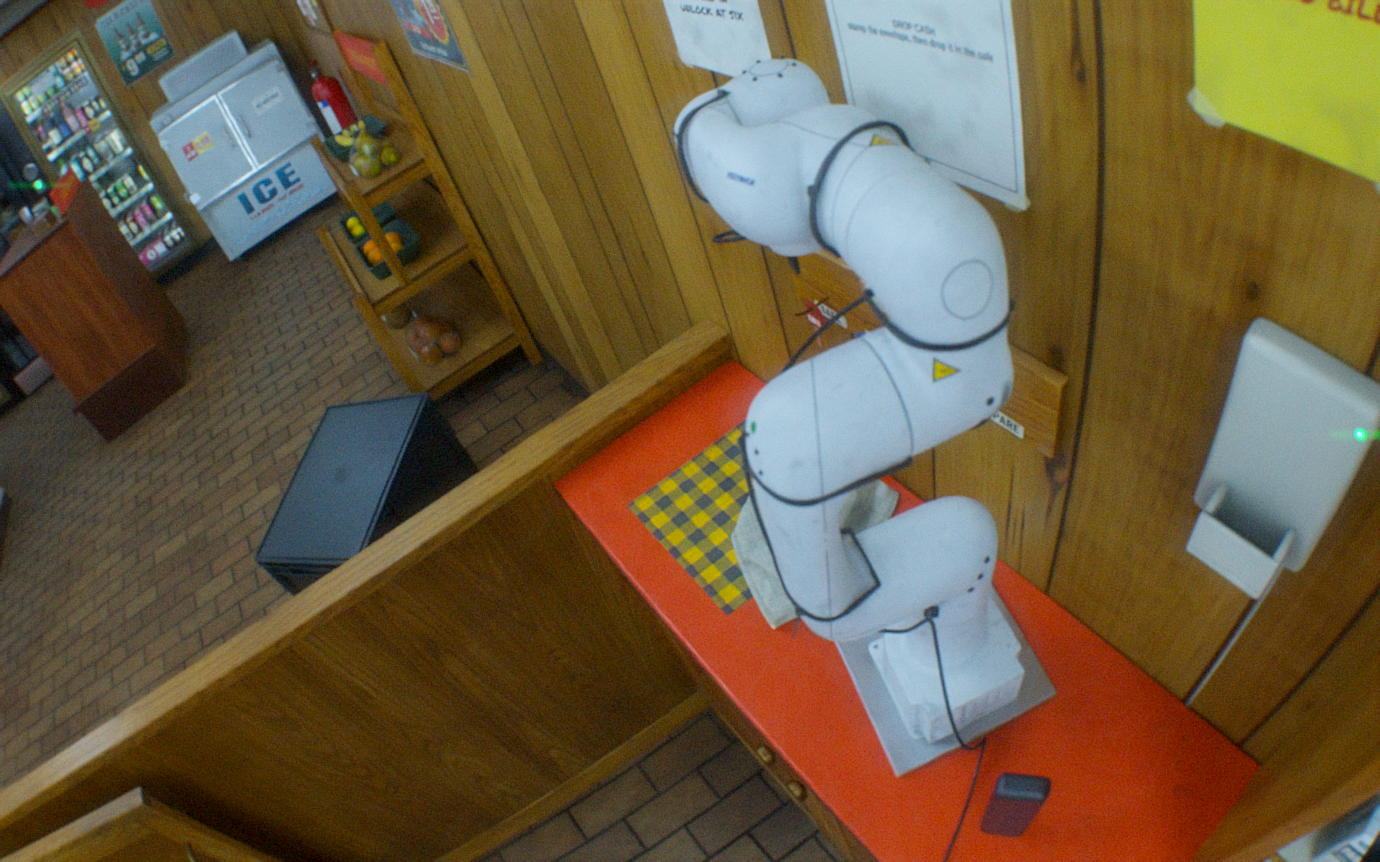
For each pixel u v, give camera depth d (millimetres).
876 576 542
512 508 1123
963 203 376
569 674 1377
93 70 4082
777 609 869
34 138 4013
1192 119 341
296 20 4050
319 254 4330
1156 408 487
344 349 3417
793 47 638
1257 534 399
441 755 1304
